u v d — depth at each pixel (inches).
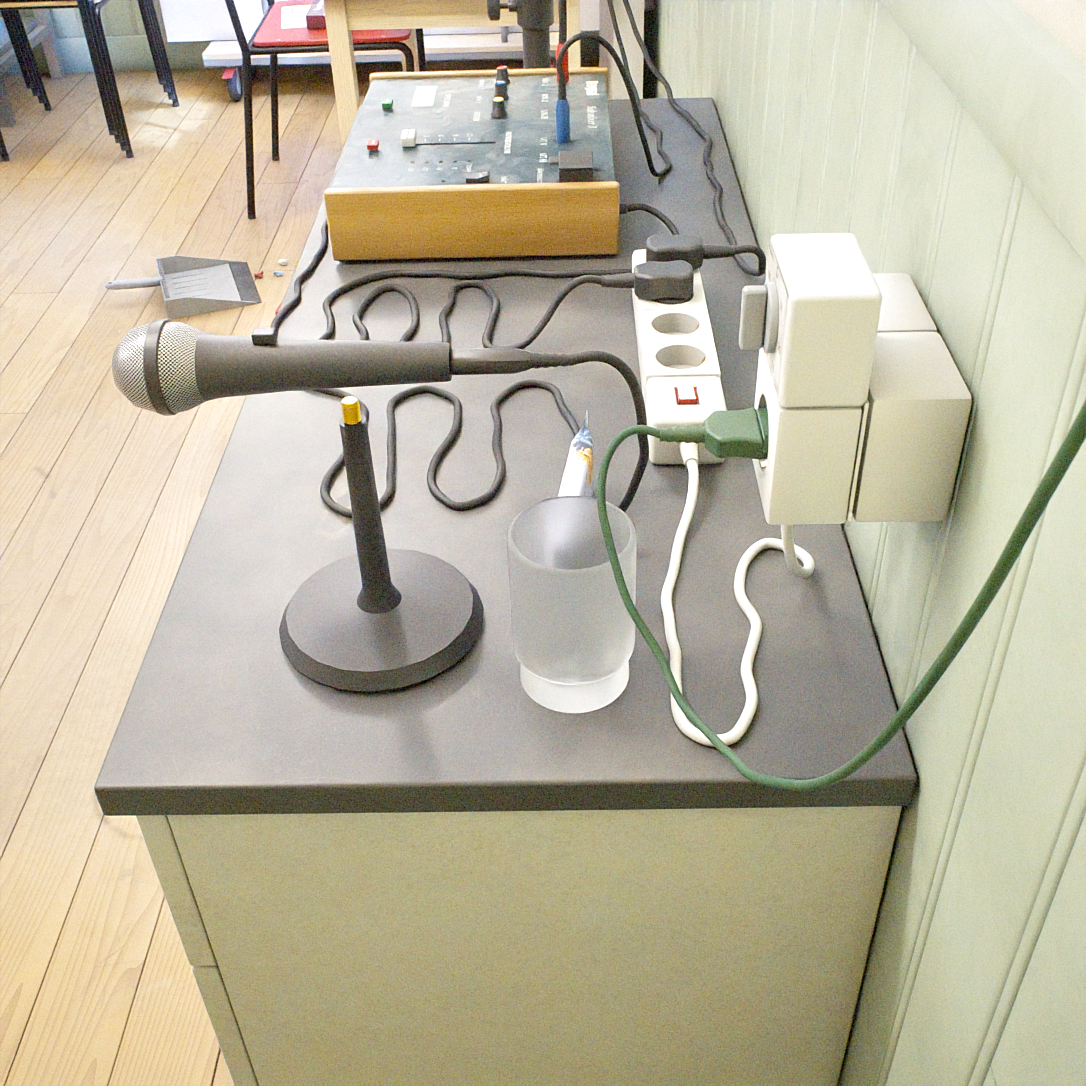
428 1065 34.03
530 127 49.93
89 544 84.93
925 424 22.11
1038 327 18.99
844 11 31.88
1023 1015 20.11
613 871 28.63
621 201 50.60
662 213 46.93
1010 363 20.24
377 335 41.95
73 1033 55.78
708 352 37.11
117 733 27.46
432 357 25.25
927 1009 25.76
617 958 30.80
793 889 29.03
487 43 155.51
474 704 27.91
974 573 22.28
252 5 156.77
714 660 28.85
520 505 33.94
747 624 29.82
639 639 29.50
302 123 152.17
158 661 29.30
